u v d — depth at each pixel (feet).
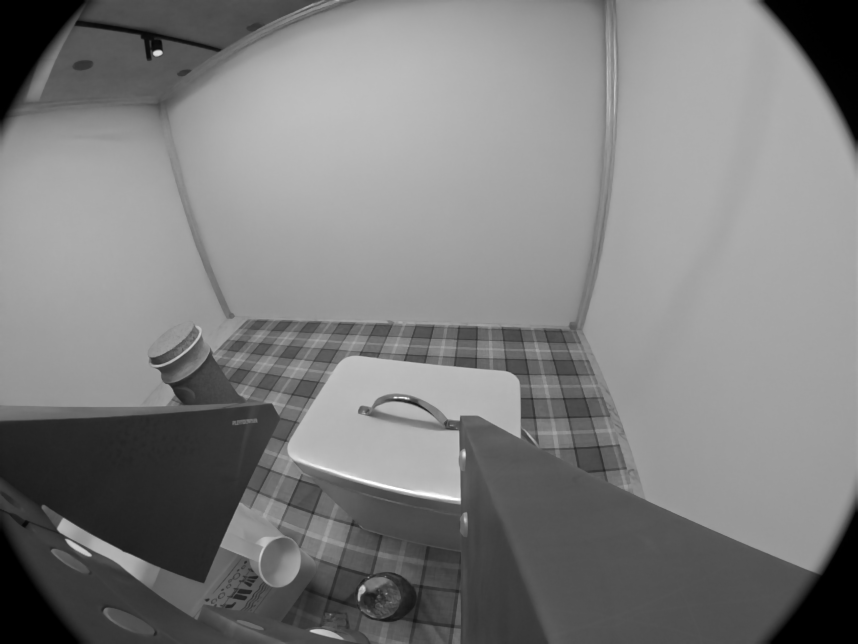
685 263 0.907
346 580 0.889
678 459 0.843
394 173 1.896
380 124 1.671
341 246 2.340
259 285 2.764
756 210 0.462
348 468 0.632
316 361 2.277
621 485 1.116
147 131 1.477
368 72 1.425
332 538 1.069
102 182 1.202
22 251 0.646
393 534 1.027
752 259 0.515
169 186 1.950
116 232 1.465
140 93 4.653
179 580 0.346
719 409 0.658
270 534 0.844
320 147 1.819
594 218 1.795
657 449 1.022
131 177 1.480
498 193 1.860
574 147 1.522
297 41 1.263
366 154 1.827
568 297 2.245
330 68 1.412
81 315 1.207
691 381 0.854
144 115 1.373
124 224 1.533
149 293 1.932
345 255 2.388
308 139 1.782
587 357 2.028
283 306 2.882
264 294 2.829
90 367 1.286
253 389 2.005
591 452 1.338
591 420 1.527
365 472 0.622
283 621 0.680
